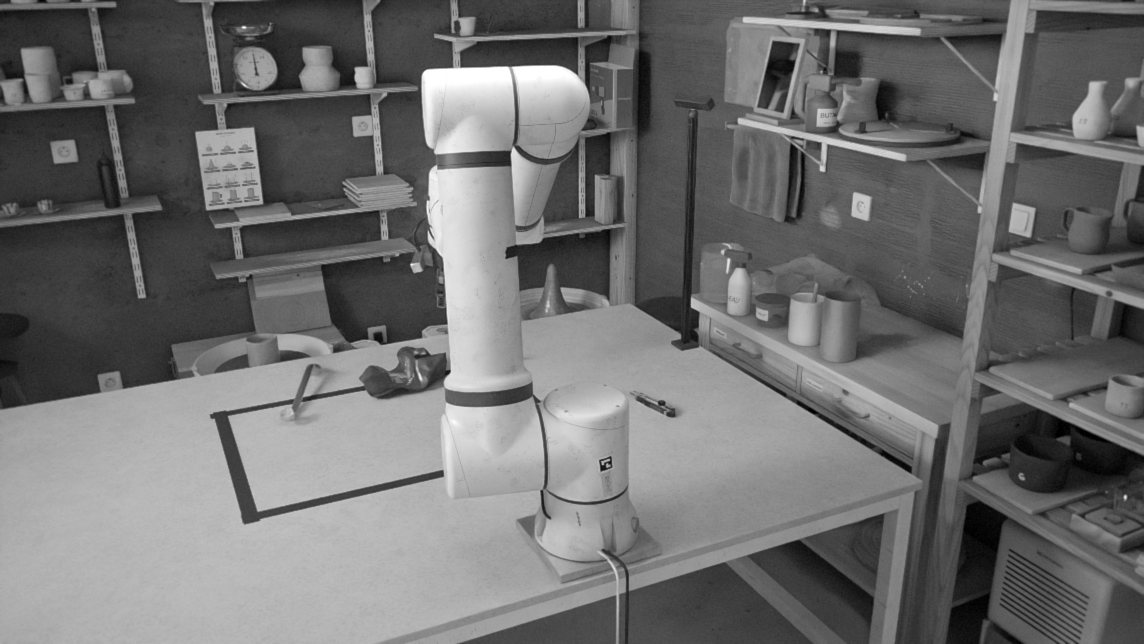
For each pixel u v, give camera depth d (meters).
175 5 3.501
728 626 2.782
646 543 1.817
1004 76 1.987
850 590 2.935
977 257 2.125
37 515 1.965
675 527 1.900
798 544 3.170
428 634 1.625
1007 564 2.387
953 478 2.294
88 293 3.669
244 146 3.673
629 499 1.833
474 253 1.638
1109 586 2.146
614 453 1.727
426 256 2.392
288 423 2.351
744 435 2.267
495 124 1.621
